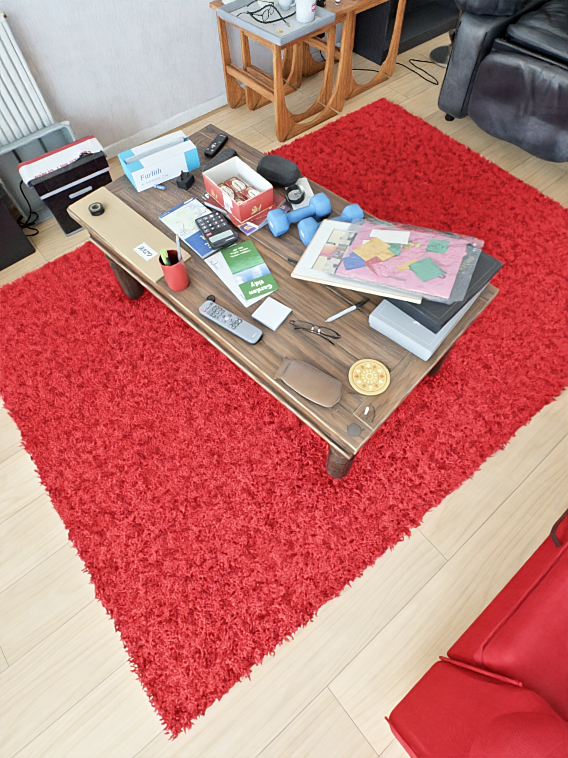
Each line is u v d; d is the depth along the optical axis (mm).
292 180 1349
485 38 1847
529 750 556
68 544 1279
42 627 1172
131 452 1386
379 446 1373
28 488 1365
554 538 1065
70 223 1875
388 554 1243
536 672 743
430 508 1274
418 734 790
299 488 1313
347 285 1052
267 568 1217
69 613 1188
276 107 2032
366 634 1147
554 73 1701
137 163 1349
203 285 1187
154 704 1058
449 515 1291
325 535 1246
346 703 1073
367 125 2217
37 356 1580
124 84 1979
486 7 1746
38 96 1718
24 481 1376
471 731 658
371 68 2556
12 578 1236
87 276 1763
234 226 1297
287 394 1021
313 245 1156
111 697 1091
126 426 1431
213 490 1325
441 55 2559
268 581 1190
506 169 2066
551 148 1869
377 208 1917
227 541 1245
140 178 1356
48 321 1659
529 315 1618
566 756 540
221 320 1101
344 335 1094
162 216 1311
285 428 1419
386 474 1338
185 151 1372
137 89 2032
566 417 1433
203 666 1099
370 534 1250
